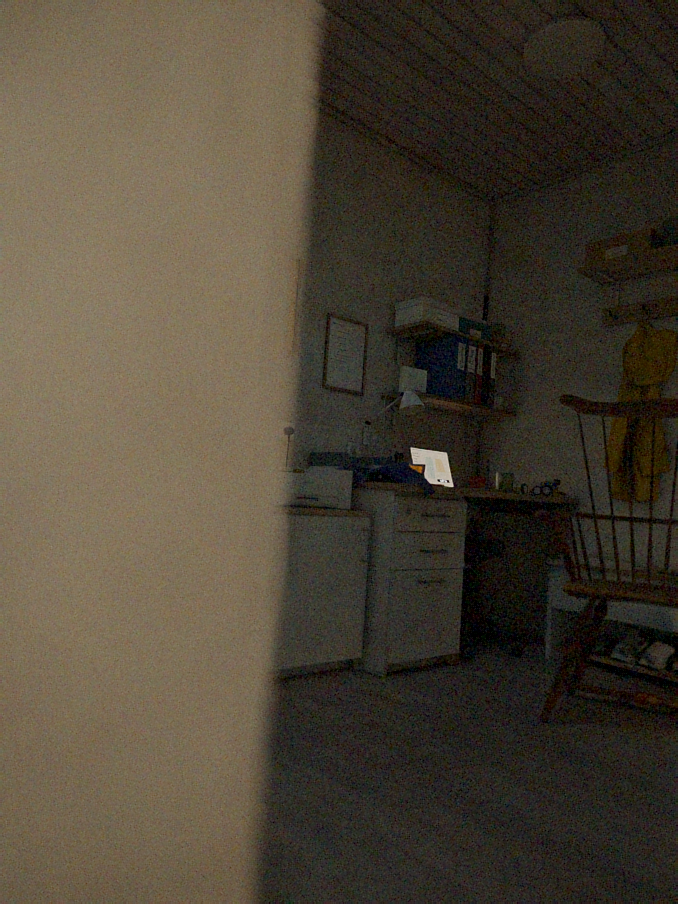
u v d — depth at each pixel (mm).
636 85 2801
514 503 3508
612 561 3030
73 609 390
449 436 3657
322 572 2412
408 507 2537
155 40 427
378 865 1225
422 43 2623
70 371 389
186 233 439
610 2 2373
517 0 2379
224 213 458
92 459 397
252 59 474
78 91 395
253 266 473
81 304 394
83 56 397
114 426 406
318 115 3066
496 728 2004
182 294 437
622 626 3083
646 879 1253
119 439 408
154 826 422
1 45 369
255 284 474
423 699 2236
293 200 499
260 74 479
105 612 402
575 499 3269
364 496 2646
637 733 2062
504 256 3816
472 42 2602
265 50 482
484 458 3783
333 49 2691
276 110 487
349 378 3169
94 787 397
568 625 3064
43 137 382
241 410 465
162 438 426
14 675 369
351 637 2502
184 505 436
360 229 3232
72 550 389
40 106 381
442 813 1441
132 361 414
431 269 3570
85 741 394
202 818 444
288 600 2311
